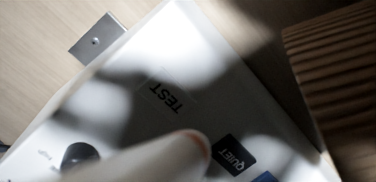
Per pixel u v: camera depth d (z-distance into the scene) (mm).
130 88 171
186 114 184
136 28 170
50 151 187
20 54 243
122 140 188
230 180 217
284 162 214
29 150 185
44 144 184
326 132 102
